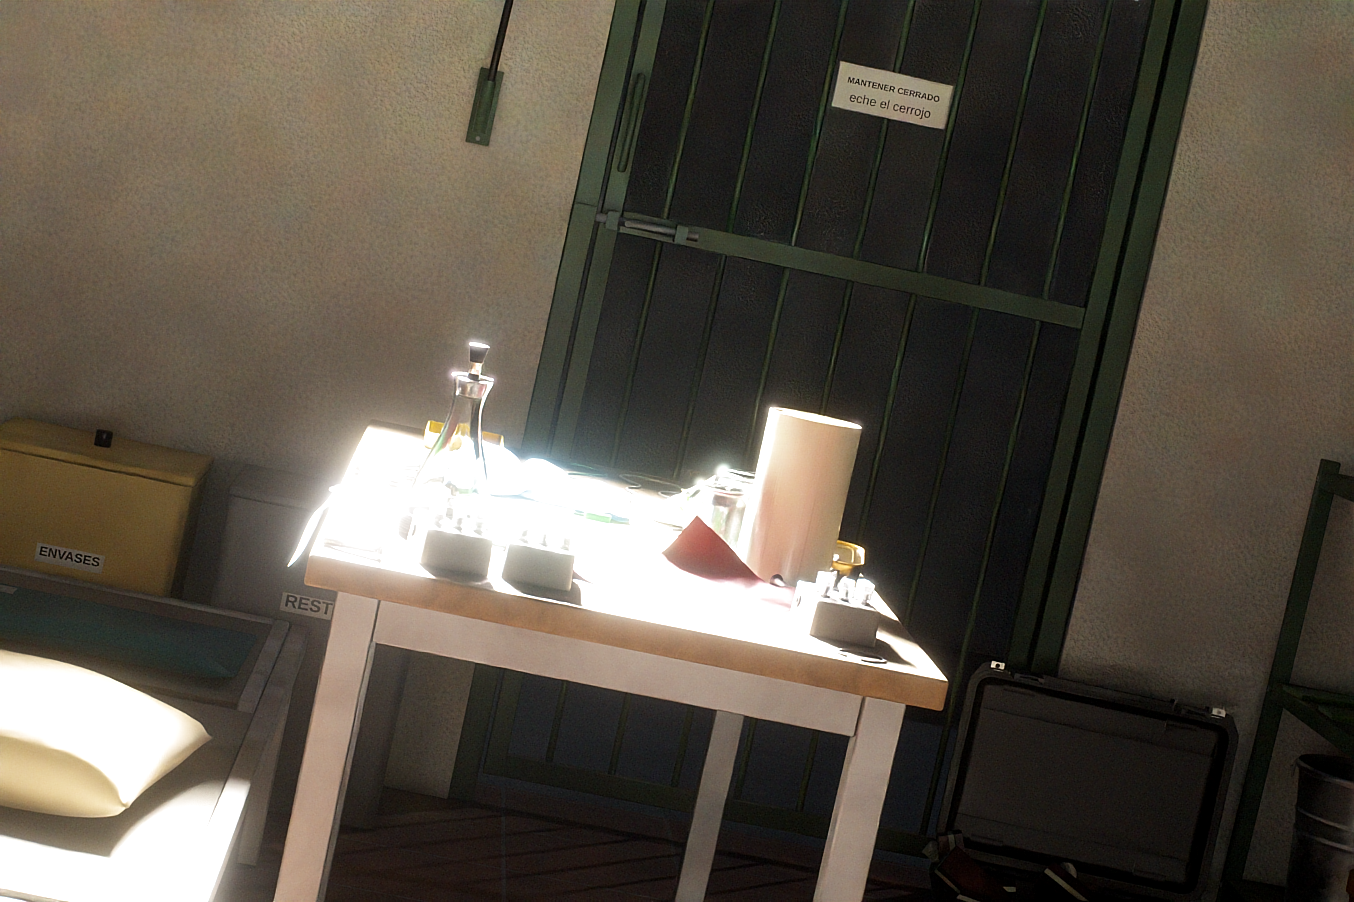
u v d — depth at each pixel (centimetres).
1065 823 514.3
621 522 347.6
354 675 278.8
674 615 284.2
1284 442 530.4
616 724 634.0
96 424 518.7
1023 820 514.6
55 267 515.5
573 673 280.7
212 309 517.7
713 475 401.0
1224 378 528.6
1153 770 514.0
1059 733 514.6
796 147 837.6
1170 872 513.2
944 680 279.5
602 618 277.0
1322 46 523.3
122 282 516.4
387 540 293.5
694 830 405.7
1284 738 536.2
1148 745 514.1
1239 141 524.3
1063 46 838.7
